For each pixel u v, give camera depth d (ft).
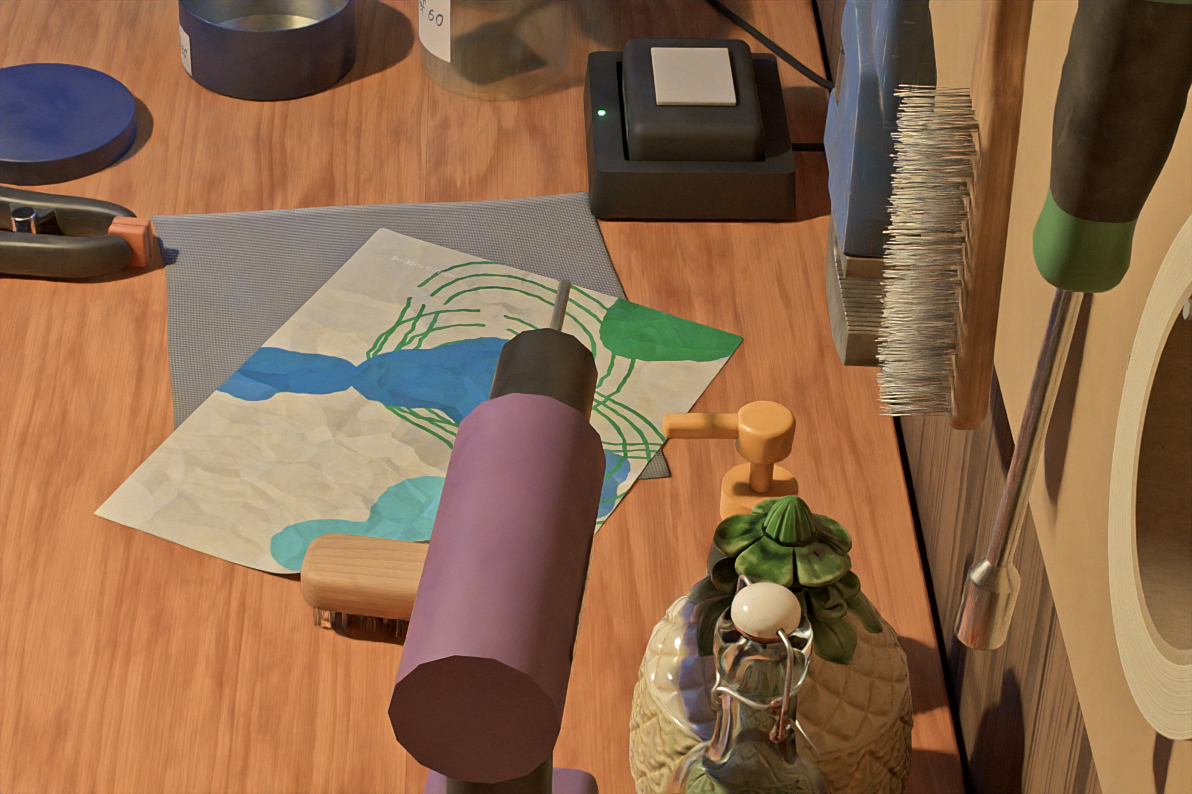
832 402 4.577
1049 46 3.114
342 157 5.147
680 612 3.571
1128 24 2.157
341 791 3.815
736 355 4.676
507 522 3.131
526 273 4.848
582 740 3.911
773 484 3.850
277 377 4.578
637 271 4.872
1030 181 3.217
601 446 3.356
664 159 4.974
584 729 3.930
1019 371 3.275
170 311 4.724
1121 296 2.760
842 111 3.440
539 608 3.040
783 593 3.105
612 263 4.885
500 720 2.998
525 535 3.119
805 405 4.568
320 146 5.176
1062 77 2.250
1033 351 3.194
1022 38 2.764
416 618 3.059
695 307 4.788
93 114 5.142
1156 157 2.234
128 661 4.015
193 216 4.965
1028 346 3.223
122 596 4.130
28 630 4.062
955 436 4.049
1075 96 2.218
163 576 4.169
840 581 3.487
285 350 4.640
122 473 4.367
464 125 5.253
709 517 4.324
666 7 5.653
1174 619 1.893
